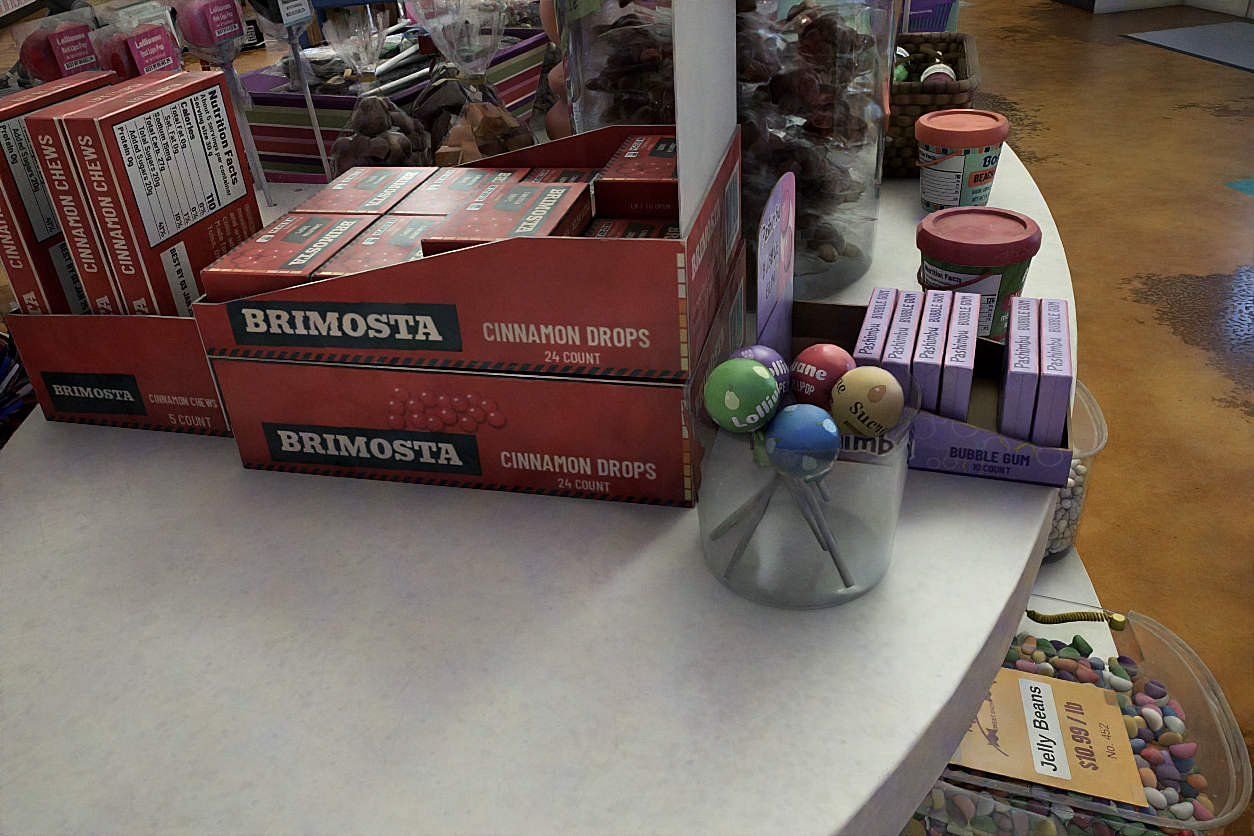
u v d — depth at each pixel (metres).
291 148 0.784
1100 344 2.797
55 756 0.345
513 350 0.424
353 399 0.458
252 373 0.464
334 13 6.278
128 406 0.529
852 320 0.527
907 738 0.328
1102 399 2.548
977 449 0.444
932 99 0.769
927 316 0.477
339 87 0.760
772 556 0.412
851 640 0.368
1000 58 5.830
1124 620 0.758
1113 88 5.100
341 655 0.378
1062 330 0.456
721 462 0.473
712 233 0.447
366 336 0.437
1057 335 0.452
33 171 0.499
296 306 0.437
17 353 0.621
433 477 0.470
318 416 0.468
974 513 0.428
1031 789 0.675
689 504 0.443
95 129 0.455
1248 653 1.787
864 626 0.374
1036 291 0.613
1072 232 3.507
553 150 0.546
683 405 0.418
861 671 0.354
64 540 0.453
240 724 0.352
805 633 0.372
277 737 0.345
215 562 0.432
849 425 0.373
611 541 0.427
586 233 0.456
